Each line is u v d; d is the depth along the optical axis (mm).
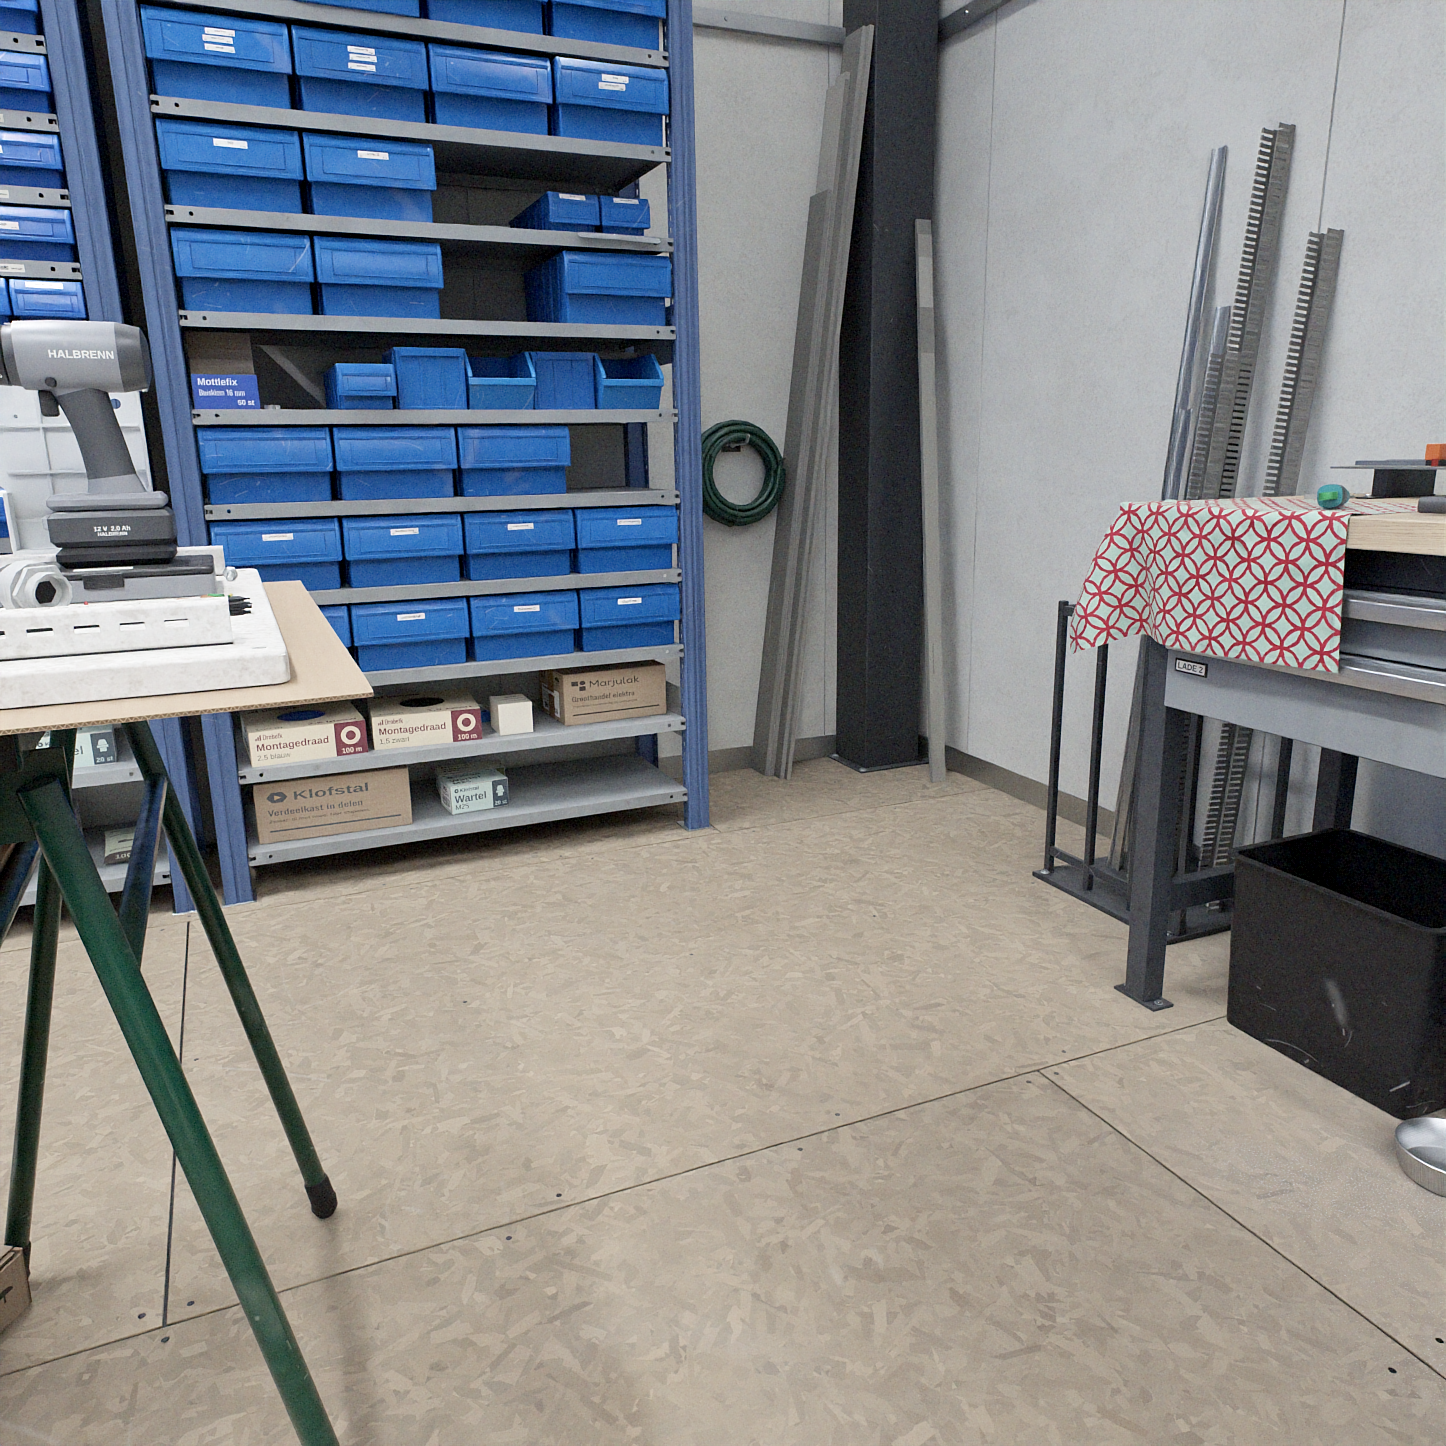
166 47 2069
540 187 2754
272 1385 1185
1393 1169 1502
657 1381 1179
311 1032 1894
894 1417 1132
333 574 2394
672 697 2928
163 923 2345
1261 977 1793
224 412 2226
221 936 1305
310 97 2193
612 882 2519
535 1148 1570
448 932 2274
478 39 2270
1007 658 3037
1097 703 2306
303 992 2034
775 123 3010
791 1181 1491
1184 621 1680
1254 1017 1817
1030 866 2574
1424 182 1890
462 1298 1298
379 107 2245
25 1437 1133
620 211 2506
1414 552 1356
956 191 3020
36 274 2058
